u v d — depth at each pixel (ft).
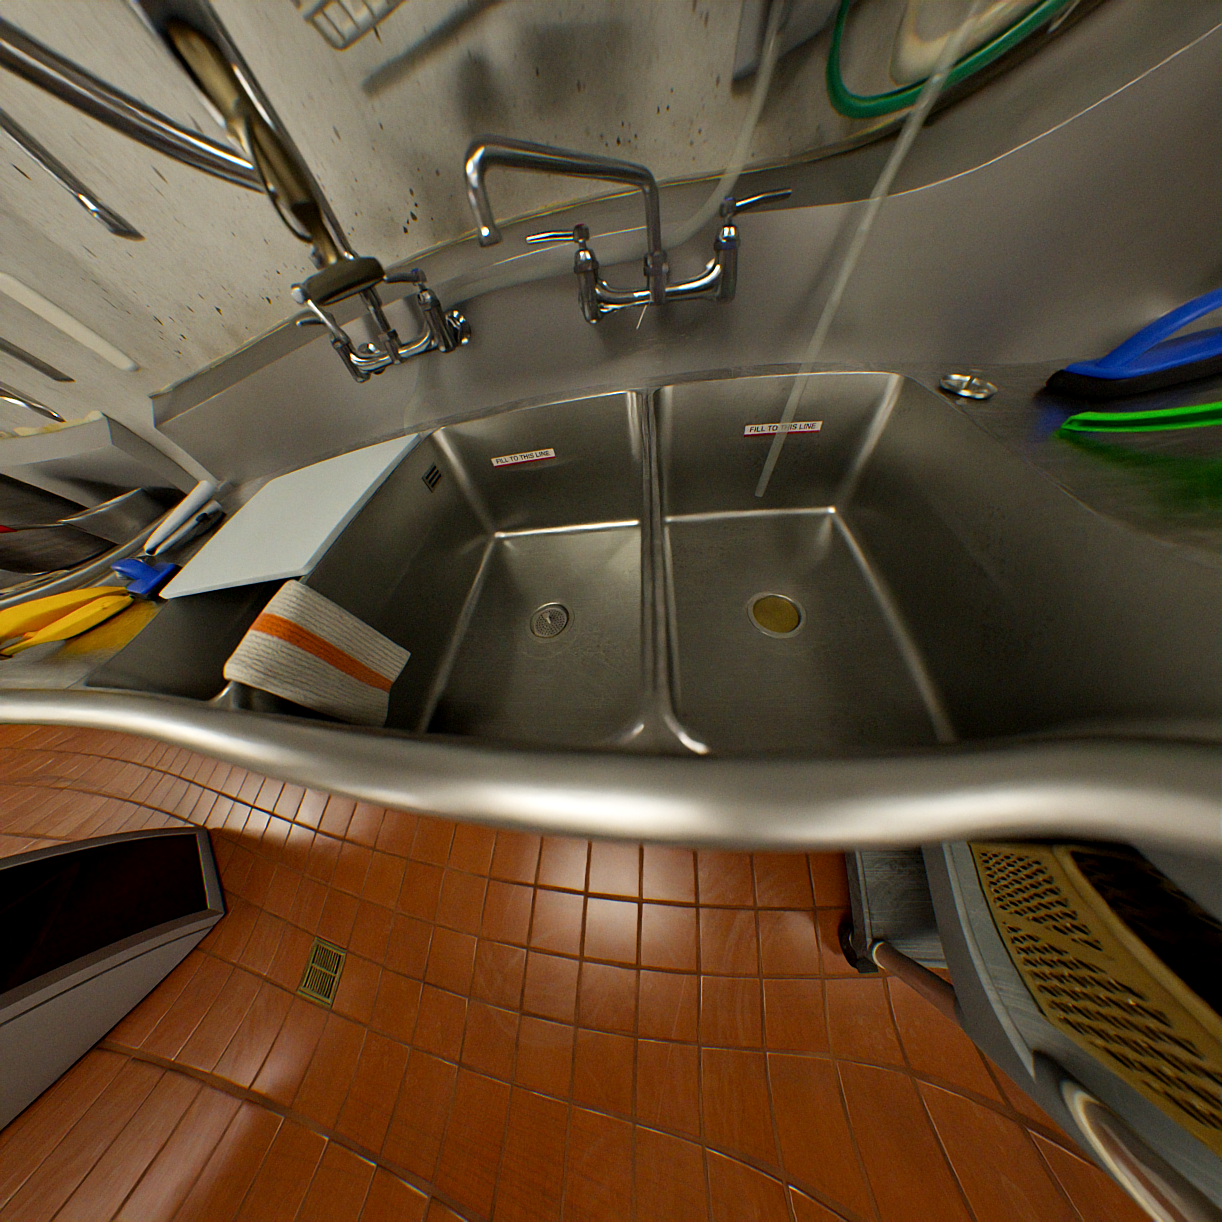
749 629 1.783
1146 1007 0.741
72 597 1.381
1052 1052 0.876
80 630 1.393
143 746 4.439
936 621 1.356
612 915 2.457
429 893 2.727
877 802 0.375
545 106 0.954
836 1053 1.662
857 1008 1.772
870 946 1.635
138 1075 2.172
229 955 2.492
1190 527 0.615
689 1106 1.634
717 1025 1.886
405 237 1.293
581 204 1.196
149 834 2.793
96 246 1.346
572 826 0.439
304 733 0.604
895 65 0.833
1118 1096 0.844
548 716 1.681
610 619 1.987
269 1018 2.181
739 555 2.115
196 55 0.514
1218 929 0.856
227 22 0.934
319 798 3.443
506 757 0.515
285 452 2.205
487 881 2.745
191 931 2.474
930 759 0.402
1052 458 0.851
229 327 1.565
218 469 2.303
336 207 1.174
